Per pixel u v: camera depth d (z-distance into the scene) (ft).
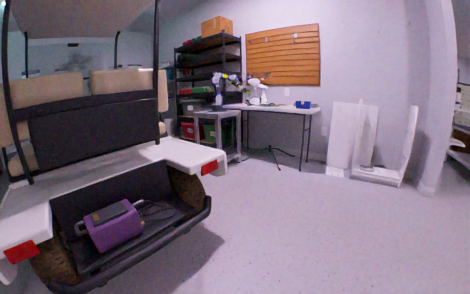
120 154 3.211
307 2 5.771
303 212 4.153
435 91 3.446
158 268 2.610
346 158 6.325
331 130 6.635
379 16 4.262
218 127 6.081
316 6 5.619
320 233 3.359
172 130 13.019
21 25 2.000
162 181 3.003
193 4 9.063
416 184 4.353
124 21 4.215
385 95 5.068
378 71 5.001
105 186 2.153
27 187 1.619
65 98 2.026
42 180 1.897
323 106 6.775
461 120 4.736
